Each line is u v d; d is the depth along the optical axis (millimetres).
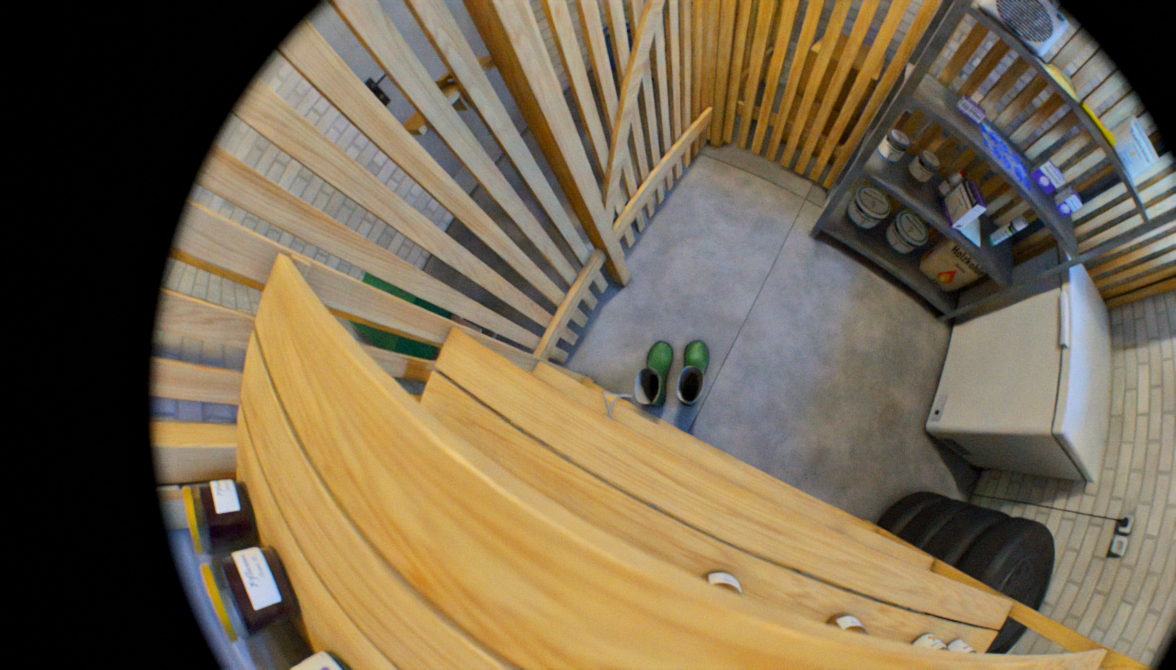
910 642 438
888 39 490
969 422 1055
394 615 100
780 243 1458
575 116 1521
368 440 106
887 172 915
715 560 453
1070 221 503
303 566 99
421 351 1073
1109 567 342
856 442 1399
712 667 101
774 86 963
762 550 454
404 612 100
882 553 453
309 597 97
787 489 1248
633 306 1435
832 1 722
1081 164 314
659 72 713
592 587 103
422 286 490
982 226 908
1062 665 90
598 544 108
